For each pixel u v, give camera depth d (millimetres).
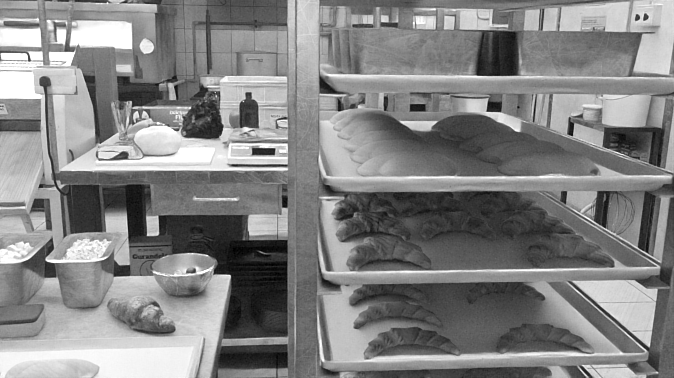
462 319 916
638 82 712
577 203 4757
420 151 789
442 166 786
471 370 969
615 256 855
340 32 877
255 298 2830
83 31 4569
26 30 4535
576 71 752
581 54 746
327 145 1002
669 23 3652
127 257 4107
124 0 4624
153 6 4562
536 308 958
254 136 2487
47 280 1333
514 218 937
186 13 5610
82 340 1051
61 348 1045
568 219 999
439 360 770
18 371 941
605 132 3704
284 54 5762
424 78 690
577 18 4752
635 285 3795
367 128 1044
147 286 1309
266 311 2662
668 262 768
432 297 990
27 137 2633
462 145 978
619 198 4183
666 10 3680
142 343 1058
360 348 827
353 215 1023
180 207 2428
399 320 909
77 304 1193
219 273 3311
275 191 2445
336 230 944
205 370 991
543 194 1126
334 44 989
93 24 4574
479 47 735
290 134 1286
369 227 913
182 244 3466
